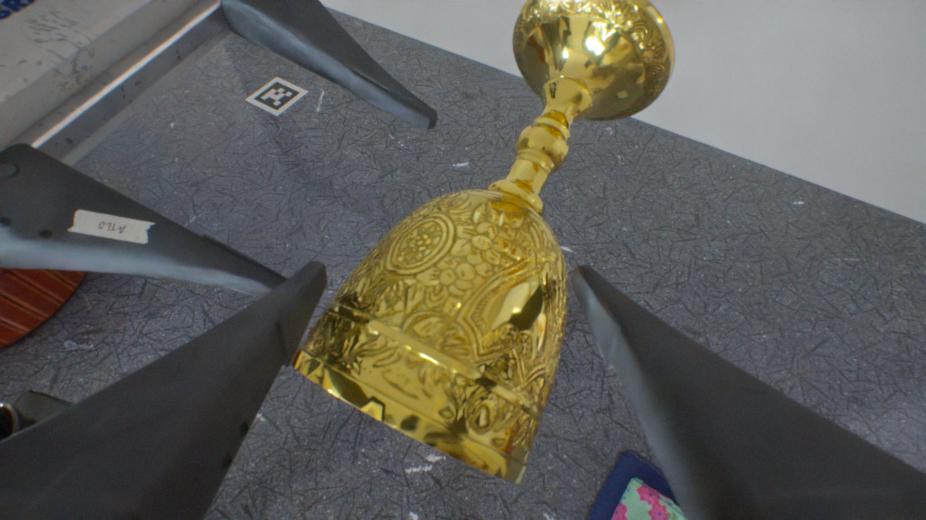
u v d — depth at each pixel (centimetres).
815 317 48.0
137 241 11.7
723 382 7.3
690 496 6.5
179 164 58.8
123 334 46.0
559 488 38.9
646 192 57.3
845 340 46.7
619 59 15.6
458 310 10.6
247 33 16.8
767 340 46.5
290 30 15.9
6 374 43.6
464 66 70.9
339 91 67.2
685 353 8.1
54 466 5.4
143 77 14.6
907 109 47.5
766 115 55.2
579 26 15.3
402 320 10.5
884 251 52.8
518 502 38.3
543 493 38.7
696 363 7.8
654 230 54.0
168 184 56.9
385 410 9.6
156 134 61.8
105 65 13.9
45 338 45.7
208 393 6.8
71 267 12.1
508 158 60.2
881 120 49.4
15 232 11.1
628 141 62.2
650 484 37.9
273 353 8.9
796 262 51.8
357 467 39.6
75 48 12.8
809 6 45.3
